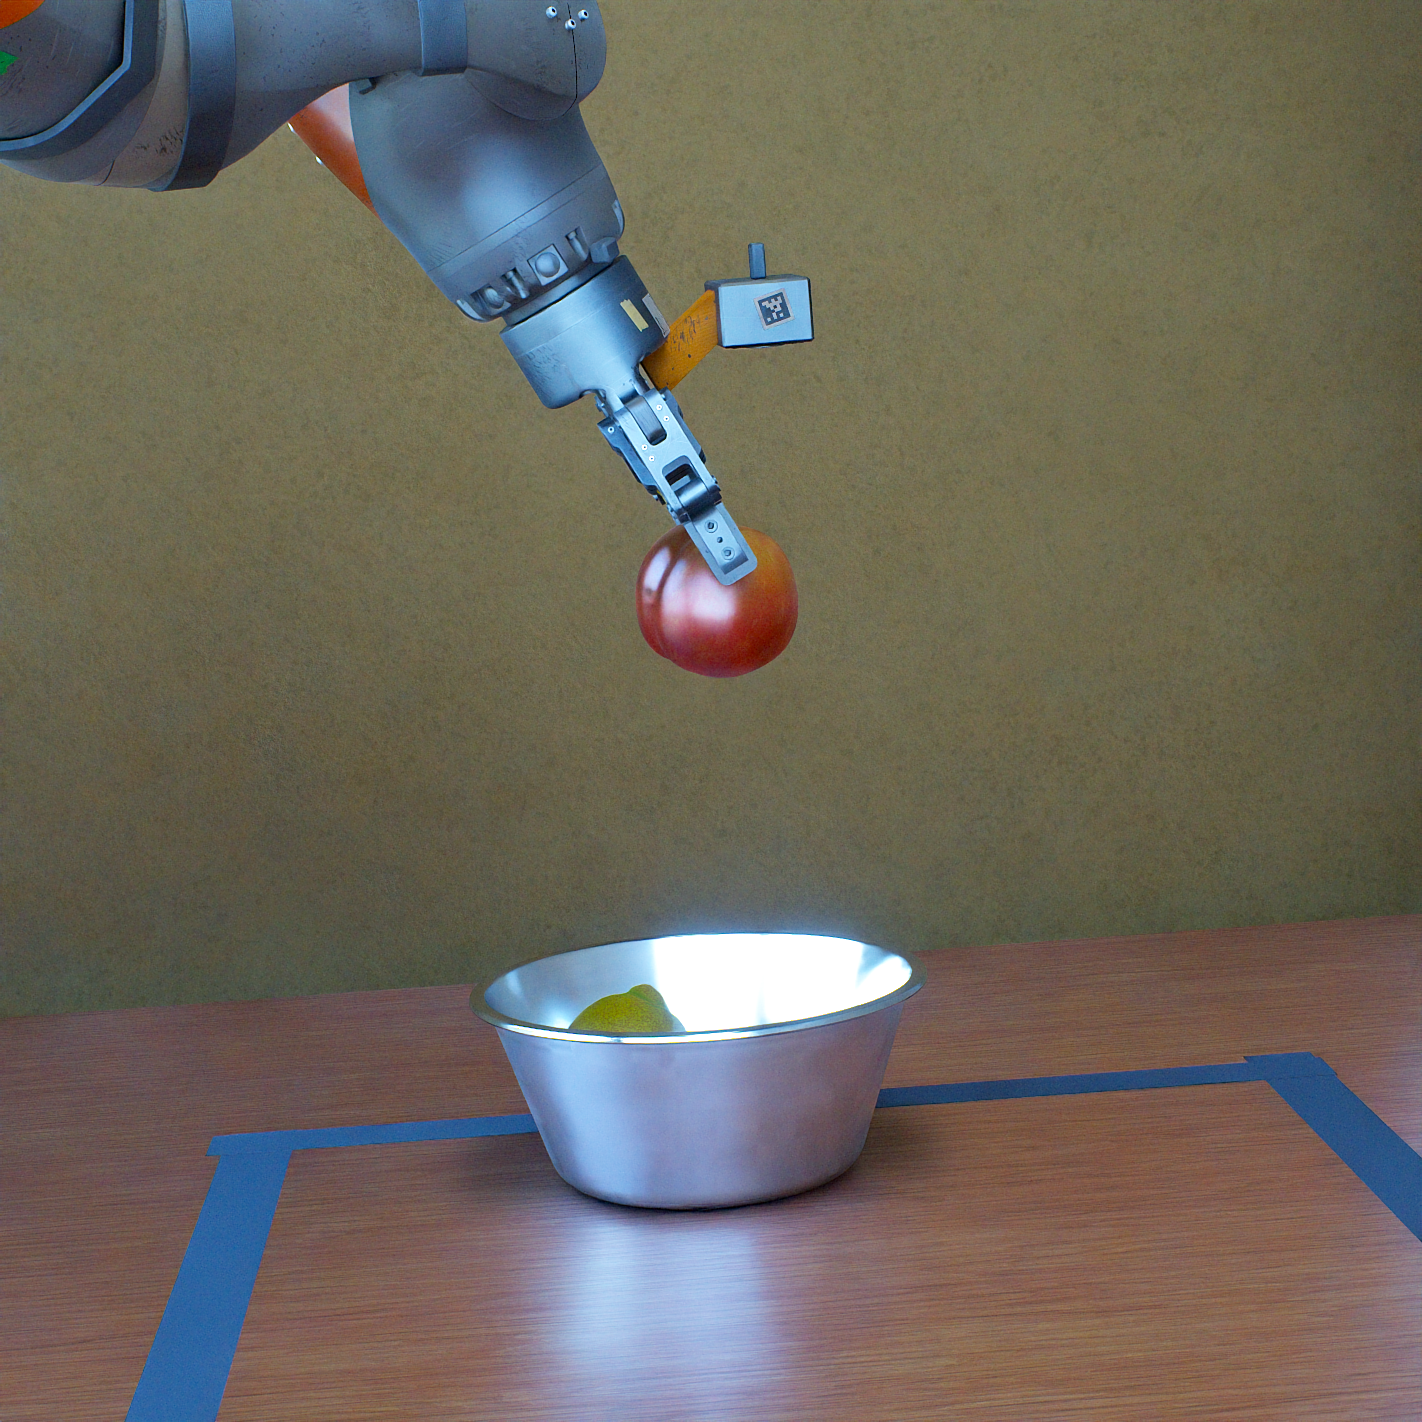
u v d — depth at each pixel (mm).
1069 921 2178
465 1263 1483
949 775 2157
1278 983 1950
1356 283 2132
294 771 2123
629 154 2084
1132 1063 1778
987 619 2144
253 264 2075
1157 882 2179
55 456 2082
